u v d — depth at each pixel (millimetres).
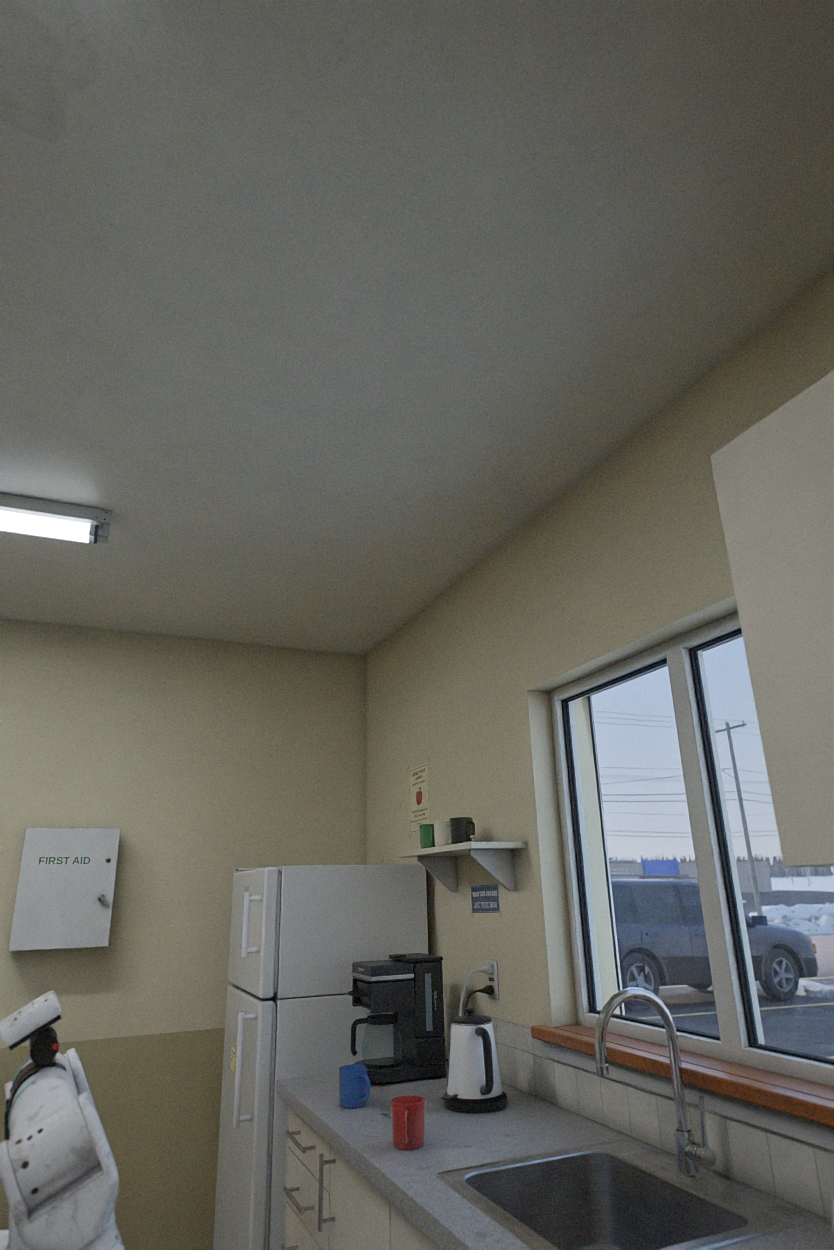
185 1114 3071
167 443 2115
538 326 1710
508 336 1739
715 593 1776
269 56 1146
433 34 1122
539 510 2543
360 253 1503
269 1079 2517
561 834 2378
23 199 1369
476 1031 2111
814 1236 1282
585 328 1720
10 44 1121
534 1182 1647
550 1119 1968
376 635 3739
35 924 2948
